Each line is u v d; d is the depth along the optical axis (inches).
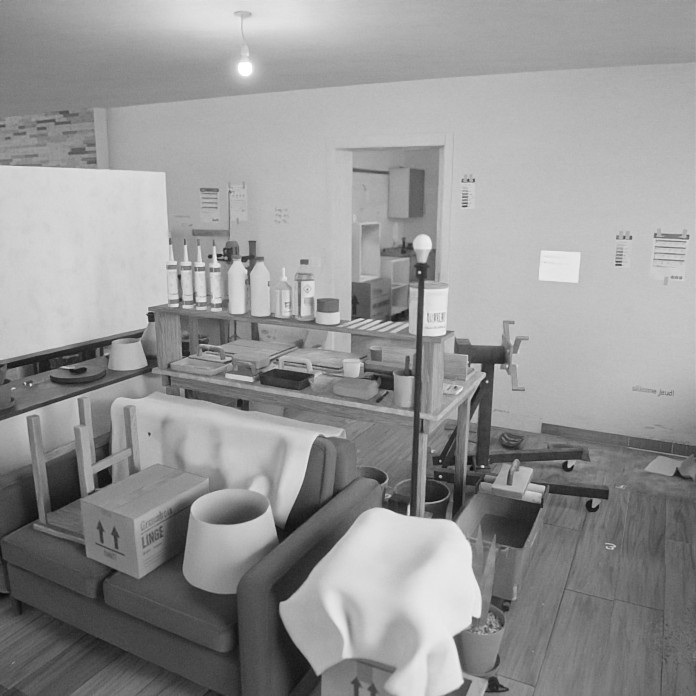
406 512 110.46
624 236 158.30
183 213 221.81
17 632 93.61
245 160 205.49
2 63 149.13
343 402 100.44
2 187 121.12
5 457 99.40
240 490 86.43
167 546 83.62
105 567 83.13
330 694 68.73
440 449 167.29
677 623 96.69
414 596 60.30
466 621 68.96
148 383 126.95
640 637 93.67
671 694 82.14
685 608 100.35
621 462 158.66
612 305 163.13
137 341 129.29
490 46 134.55
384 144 182.16
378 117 181.73
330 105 187.79
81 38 127.62
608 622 97.31
